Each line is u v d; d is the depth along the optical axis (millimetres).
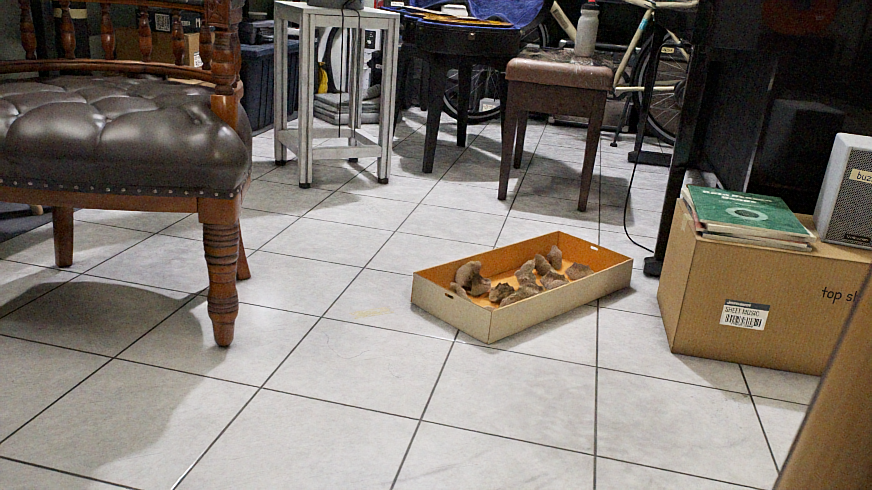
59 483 1028
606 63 2448
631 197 2705
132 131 1216
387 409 1267
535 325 1626
